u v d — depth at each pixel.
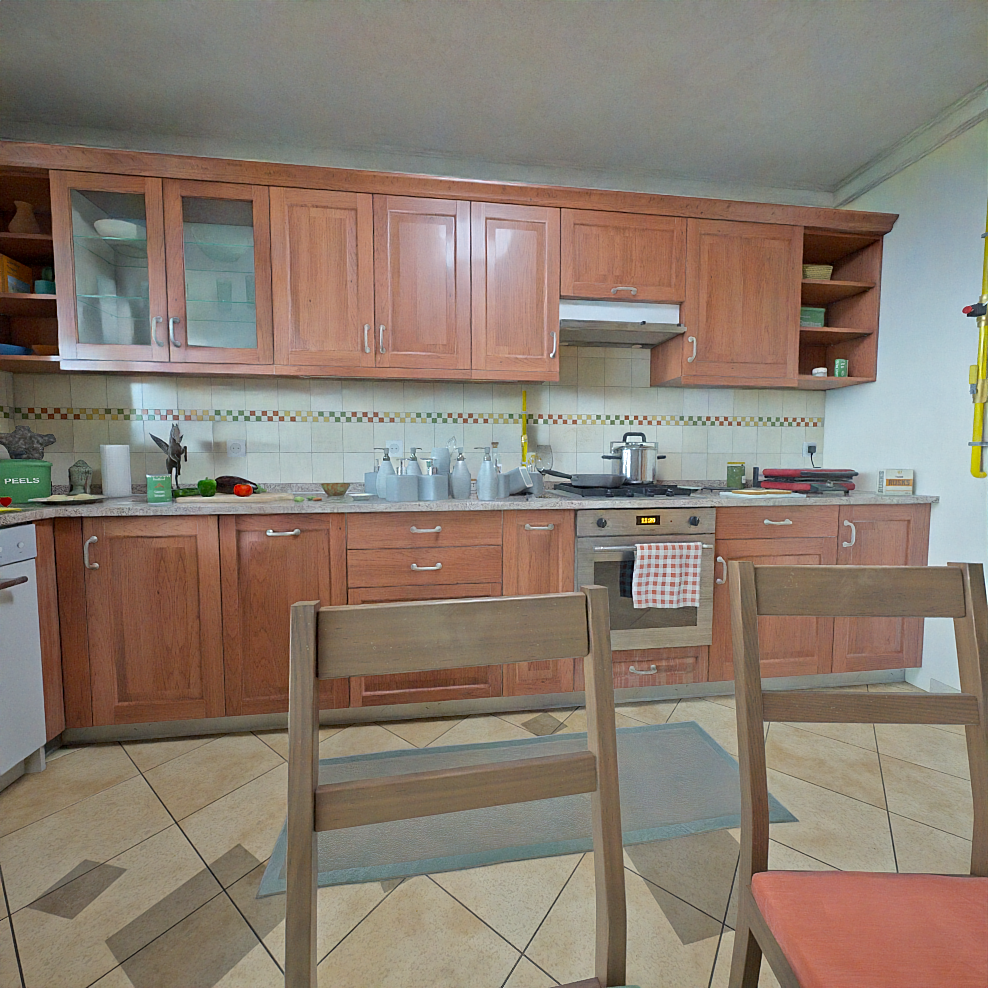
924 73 1.686
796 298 2.123
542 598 0.553
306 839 0.471
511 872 1.138
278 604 1.653
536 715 1.835
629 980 0.903
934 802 1.369
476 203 1.903
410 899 1.069
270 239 1.813
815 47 1.579
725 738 1.683
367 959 0.941
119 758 1.573
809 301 2.430
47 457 2.032
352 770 1.506
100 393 2.045
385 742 1.661
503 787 0.519
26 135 1.930
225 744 1.650
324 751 1.610
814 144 2.066
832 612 0.698
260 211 1.794
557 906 1.052
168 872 1.139
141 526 1.575
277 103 1.826
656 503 1.793
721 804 1.357
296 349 1.846
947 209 1.928
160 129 1.953
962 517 1.883
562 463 2.351
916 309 2.055
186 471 2.112
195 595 1.619
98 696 1.589
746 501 1.844
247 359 1.820
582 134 2.002
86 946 0.966
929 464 2.006
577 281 1.988
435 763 1.540
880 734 1.707
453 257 1.911
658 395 2.398
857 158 2.163
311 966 0.463
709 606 1.859
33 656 1.447
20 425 2.010
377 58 1.621
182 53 1.601
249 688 1.661
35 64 1.645
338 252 1.843
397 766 1.525
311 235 1.825
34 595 1.452
